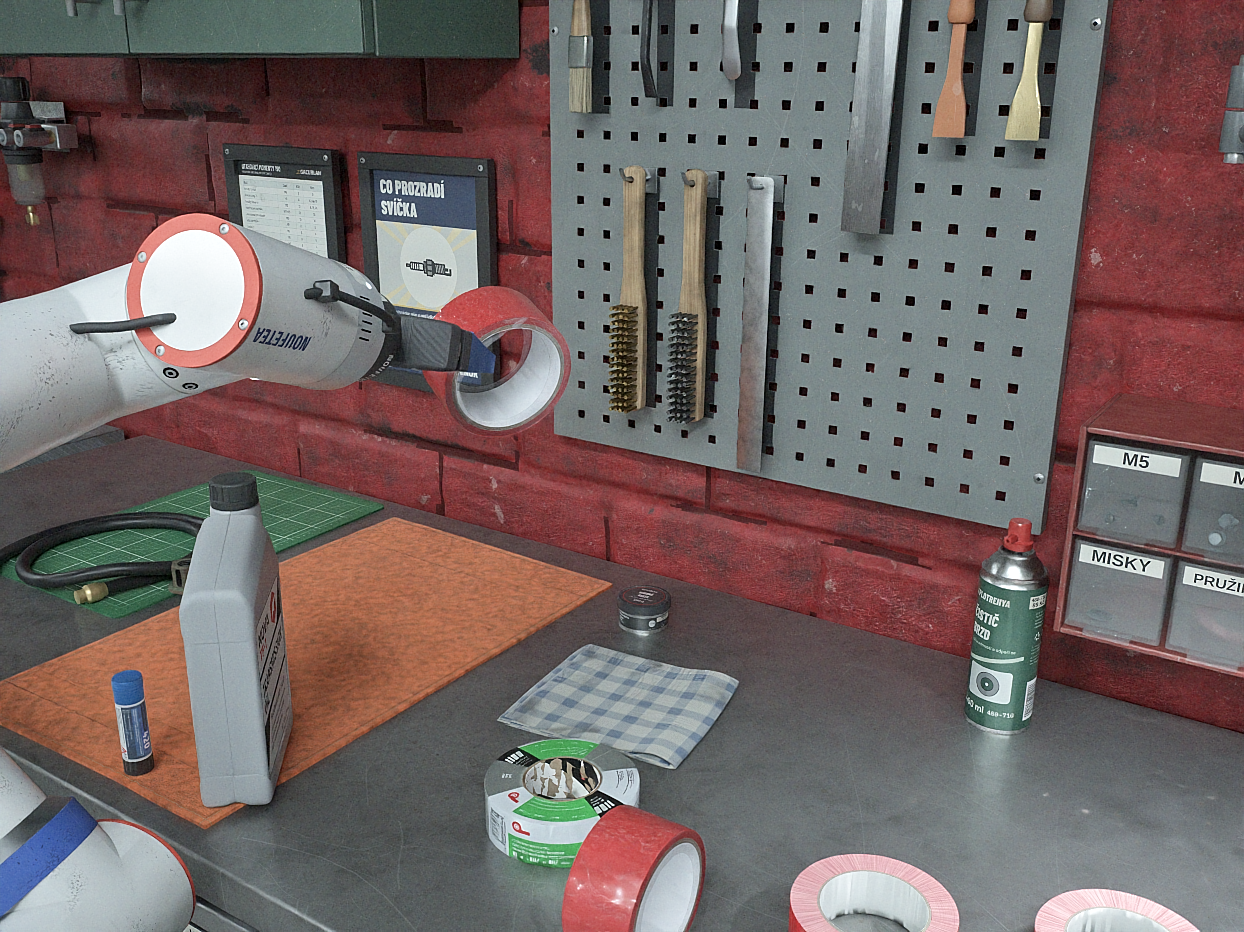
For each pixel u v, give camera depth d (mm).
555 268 1476
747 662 1294
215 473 1881
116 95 1911
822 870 899
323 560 1544
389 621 1376
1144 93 1091
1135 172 1107
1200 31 1047
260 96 1738
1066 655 1278
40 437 589
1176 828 1015
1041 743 1142
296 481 1847
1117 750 1131
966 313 1201
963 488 1284
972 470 1241
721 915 908
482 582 1481
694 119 1315
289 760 1100
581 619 1392
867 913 910
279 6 1292
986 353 1200
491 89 1494
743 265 1328
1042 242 1142
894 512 1337
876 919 904
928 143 1178
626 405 1393
